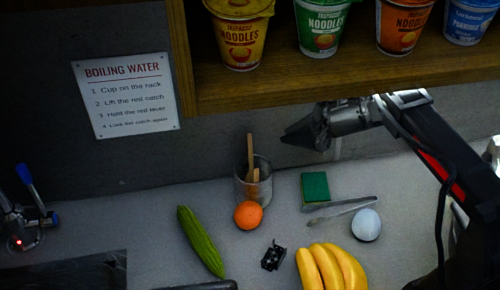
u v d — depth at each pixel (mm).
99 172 1090
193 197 1151
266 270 1039
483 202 645
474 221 640
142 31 875
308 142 911
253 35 682
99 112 971
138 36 880
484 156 919
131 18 853
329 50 753
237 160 1163
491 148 896
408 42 752
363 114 881
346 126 881
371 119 868
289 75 732
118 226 1090
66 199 1126
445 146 714
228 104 704
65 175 1074
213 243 1074
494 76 788
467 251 672
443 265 744
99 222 1095
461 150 709
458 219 866
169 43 904
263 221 1117
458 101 1193
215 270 1010
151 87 957
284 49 772
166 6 579
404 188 1199
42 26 827
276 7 847
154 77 942
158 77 944
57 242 1057
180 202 1140
